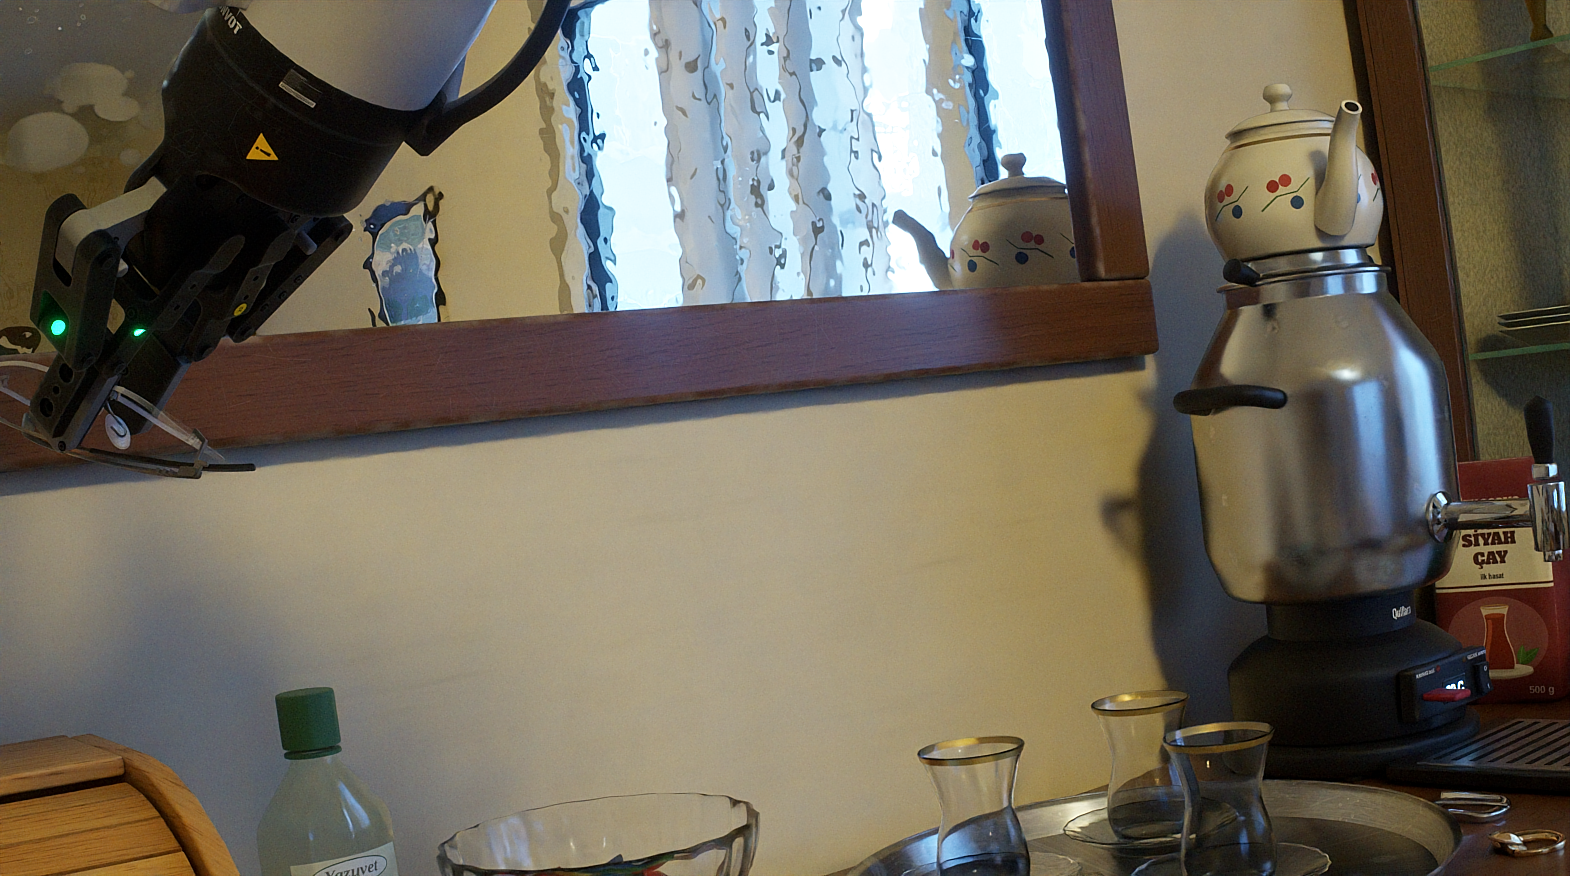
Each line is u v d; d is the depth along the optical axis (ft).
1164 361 4.631
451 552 3.360
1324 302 3.988
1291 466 3.927
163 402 1.967
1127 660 4.462
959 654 4.118
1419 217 5.111
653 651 3.616
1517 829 3.282
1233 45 4.931
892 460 4.038
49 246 1.659
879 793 3.944
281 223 1.839
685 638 3.666
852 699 3.917
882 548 4.001
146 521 3.001
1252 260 4.130
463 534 3.378
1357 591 3.920
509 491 3.446
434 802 3.293
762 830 3.744
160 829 2.248
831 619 3.899
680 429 3.698
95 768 2.402
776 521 3.829
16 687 2.834
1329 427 3.890
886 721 3.971
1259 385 3.966
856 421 3.984
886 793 3.956
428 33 1.643
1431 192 5.067
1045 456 4.335
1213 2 4.893
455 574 3.361
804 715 3.835
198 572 3.052
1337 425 3.887
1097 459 4.446
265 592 3.126
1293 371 3.926
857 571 3.953
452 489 3.372
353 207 1.787
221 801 3.039
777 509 3.833
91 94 2.943
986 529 4.198
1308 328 3.963
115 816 2.263
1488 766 3.634
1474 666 4.005
